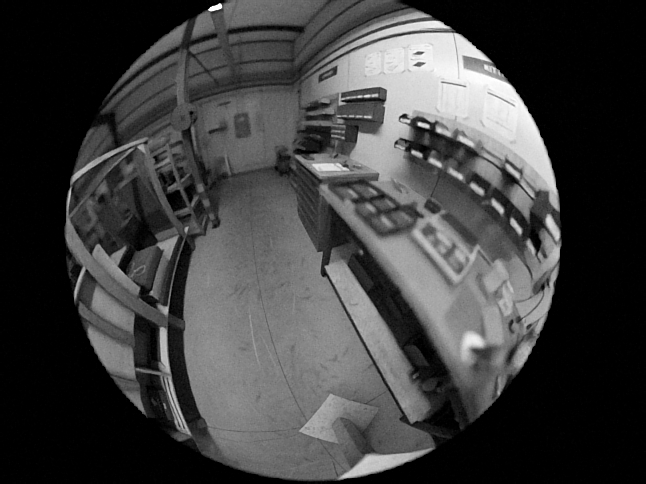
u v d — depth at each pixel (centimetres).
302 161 124.8
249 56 121.1
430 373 42.9
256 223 191.5
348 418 36.9
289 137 325.4
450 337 19.3
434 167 61.7
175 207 131.7
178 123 69.0
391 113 73.8
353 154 138.5
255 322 98.1
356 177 107.5
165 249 106.5
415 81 38.9
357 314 89.3
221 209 219.2
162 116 121.2
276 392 55.7
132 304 28.0
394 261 40.4
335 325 100.0
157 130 132.8
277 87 214.8
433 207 62.4
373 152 110.9
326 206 117.1
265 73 175.3
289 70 186.2
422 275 35.9
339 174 100.3
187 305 95.4
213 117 206.8
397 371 53.0
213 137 242.2
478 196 38.6
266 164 355.2
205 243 159.3
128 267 51.7
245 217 201.6
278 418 37.0
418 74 32.7
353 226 56.2
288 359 77.9
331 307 112.0
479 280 29.3
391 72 48.1
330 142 169.5
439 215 44.0
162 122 132.5
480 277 30.2
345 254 155.9
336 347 86.1
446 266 33.1
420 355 48.6
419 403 25.9
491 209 31.8
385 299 92.8
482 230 40.3
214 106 187.9
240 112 227.9
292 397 53.7
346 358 78.7
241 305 107.7
